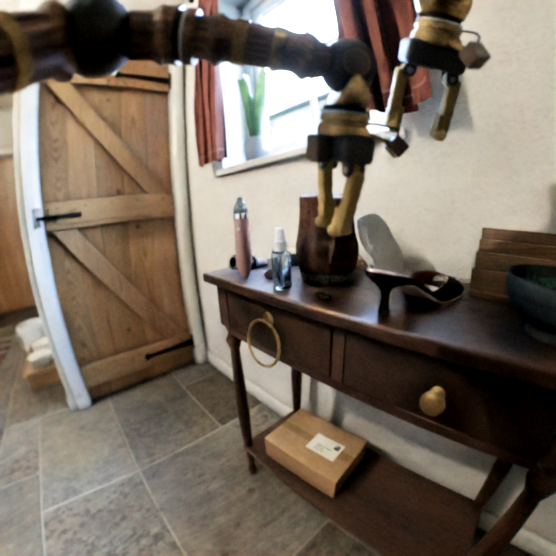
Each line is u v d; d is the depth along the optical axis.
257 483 0.804
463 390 0.271
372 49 0.508
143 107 1.206
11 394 1.145
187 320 1.598
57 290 1.062
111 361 1.265
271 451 0.744
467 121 0.448
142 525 0.605
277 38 0.226
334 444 0.704
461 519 0.445
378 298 0.423
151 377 1.458
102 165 1.130
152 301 1.423
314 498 0.597
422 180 0.560
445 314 0.335
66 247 1.072
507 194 0.425
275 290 0.500
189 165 1.398
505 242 0.379
